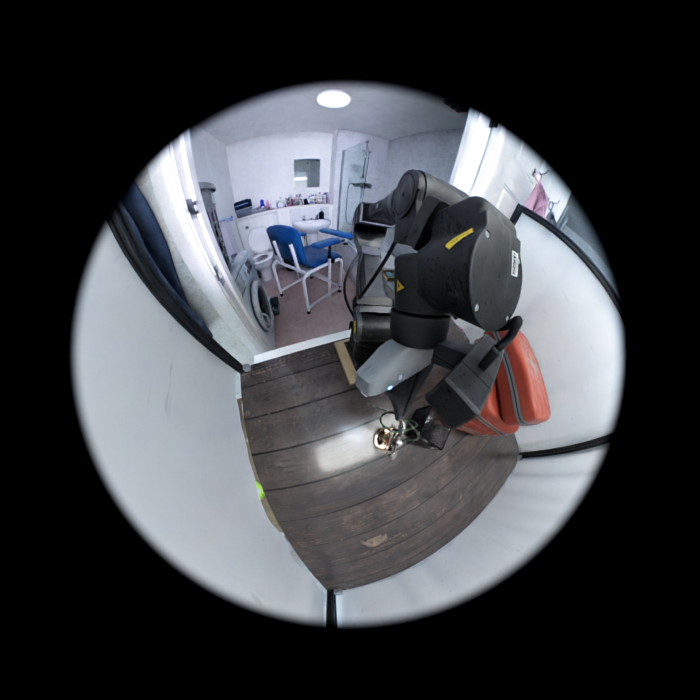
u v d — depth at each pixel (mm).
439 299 71
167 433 77
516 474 177
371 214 182
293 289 1803
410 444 293
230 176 560
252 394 322
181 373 142
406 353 120
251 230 1343
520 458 211
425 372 169
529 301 209
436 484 233
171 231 93
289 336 1403
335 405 334
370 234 269
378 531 169
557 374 138
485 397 56
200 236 165
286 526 160
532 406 104
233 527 76
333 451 278
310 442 283
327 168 975
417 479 245
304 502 205
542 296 158
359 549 137
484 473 228
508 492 144
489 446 274
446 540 121
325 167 953
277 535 133
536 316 195
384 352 128
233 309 388
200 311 326
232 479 152
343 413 325
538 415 93
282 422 299
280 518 171
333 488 232
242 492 154
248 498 159
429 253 64
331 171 1003
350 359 384
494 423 186
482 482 212
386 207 111
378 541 151
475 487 208
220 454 161
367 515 197
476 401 55
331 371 377
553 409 140
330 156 793
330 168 980
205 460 121
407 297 109
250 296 825
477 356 82
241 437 252
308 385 352
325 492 225
